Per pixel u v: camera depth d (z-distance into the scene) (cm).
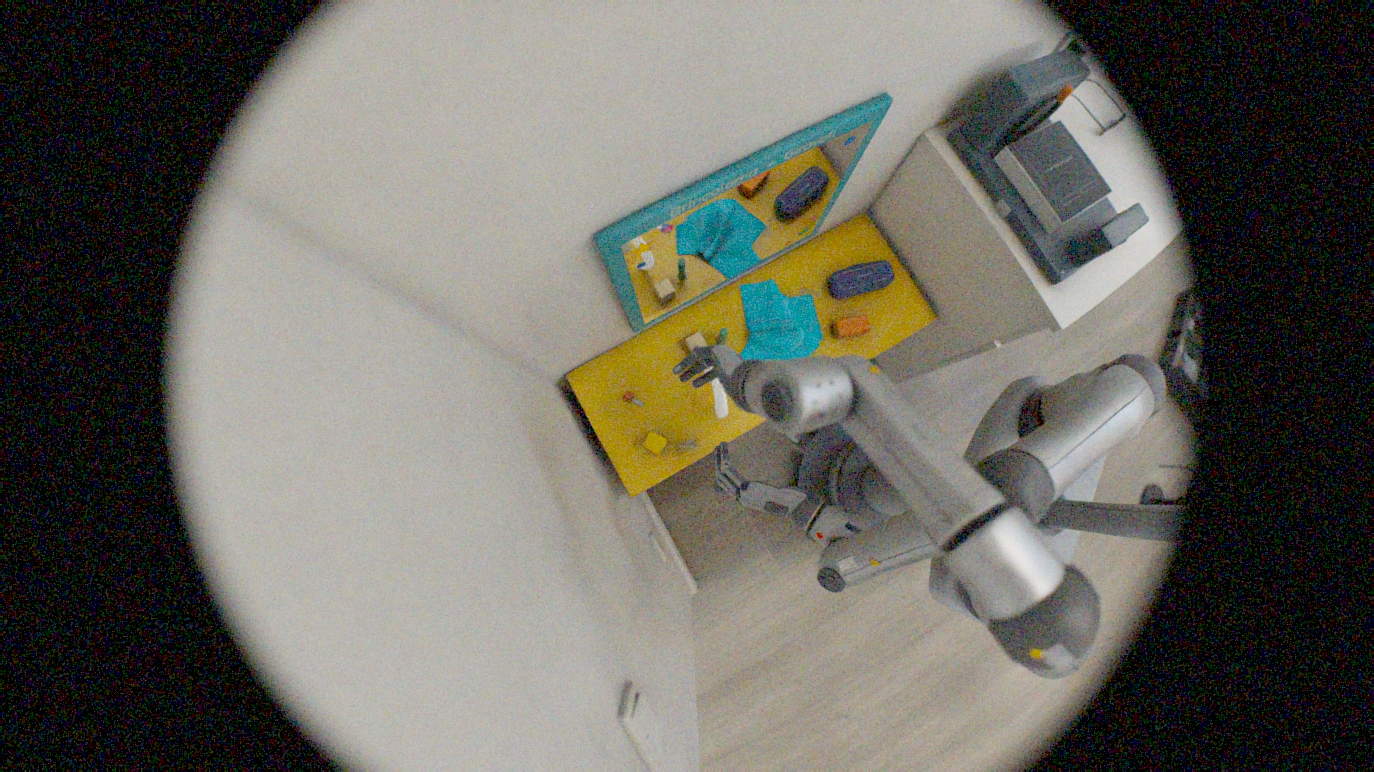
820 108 60.5
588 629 50.3
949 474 38.2
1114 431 54.6
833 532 72.7
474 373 60.5
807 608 151.4
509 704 29.3
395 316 45.5
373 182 34.7
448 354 54.9
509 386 73.3
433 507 34.6
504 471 52.6
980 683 145.8
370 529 26.3
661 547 128.2
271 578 17.7
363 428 31.0
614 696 46.1
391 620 23.8
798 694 146.3
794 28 43.5
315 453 25.0
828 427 157.4
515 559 43.2
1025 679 145.5
